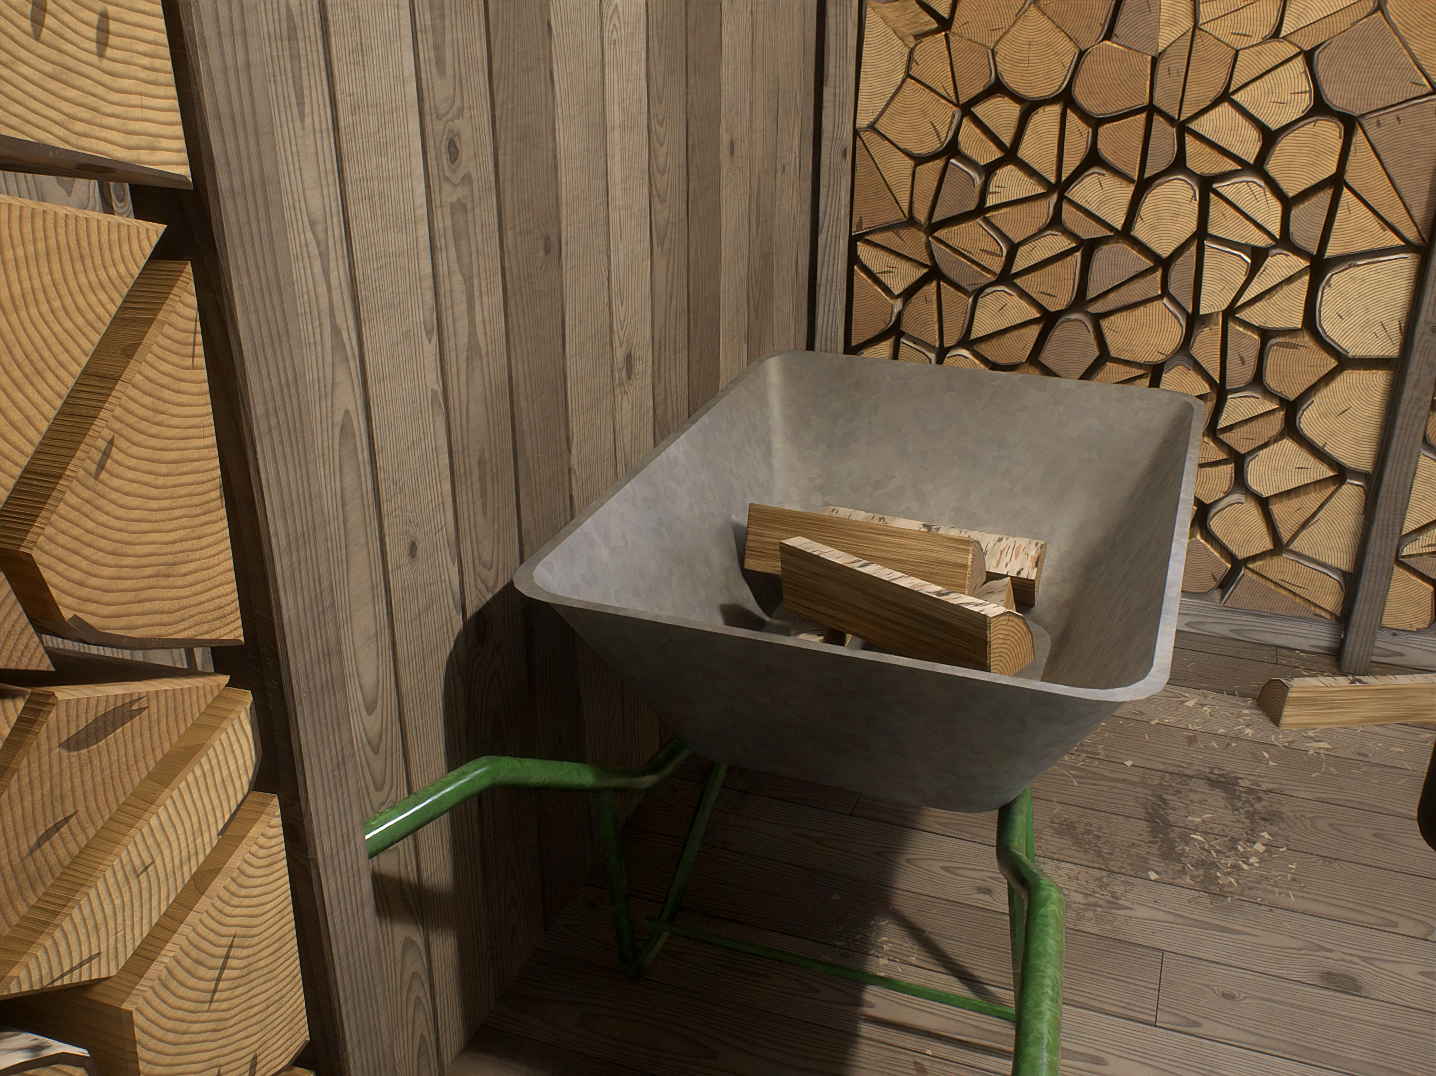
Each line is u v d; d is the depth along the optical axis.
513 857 1.643
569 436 1.618
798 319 2.444
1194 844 1.948
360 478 1.219
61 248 0.481
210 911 0.614
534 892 1.718
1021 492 1.888
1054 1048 0.871
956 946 1.753
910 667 1.237
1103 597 1.638
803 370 2.054
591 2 1.503
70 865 0.555
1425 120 2.055
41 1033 0.600
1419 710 2.228
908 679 1.254
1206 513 2.565
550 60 1.440
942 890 1.854
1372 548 2.287
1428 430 2.231
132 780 0.569
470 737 1.492
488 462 1.438
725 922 1.793
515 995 1.670
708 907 1.820
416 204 1.238
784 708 1.367
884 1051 1.590
